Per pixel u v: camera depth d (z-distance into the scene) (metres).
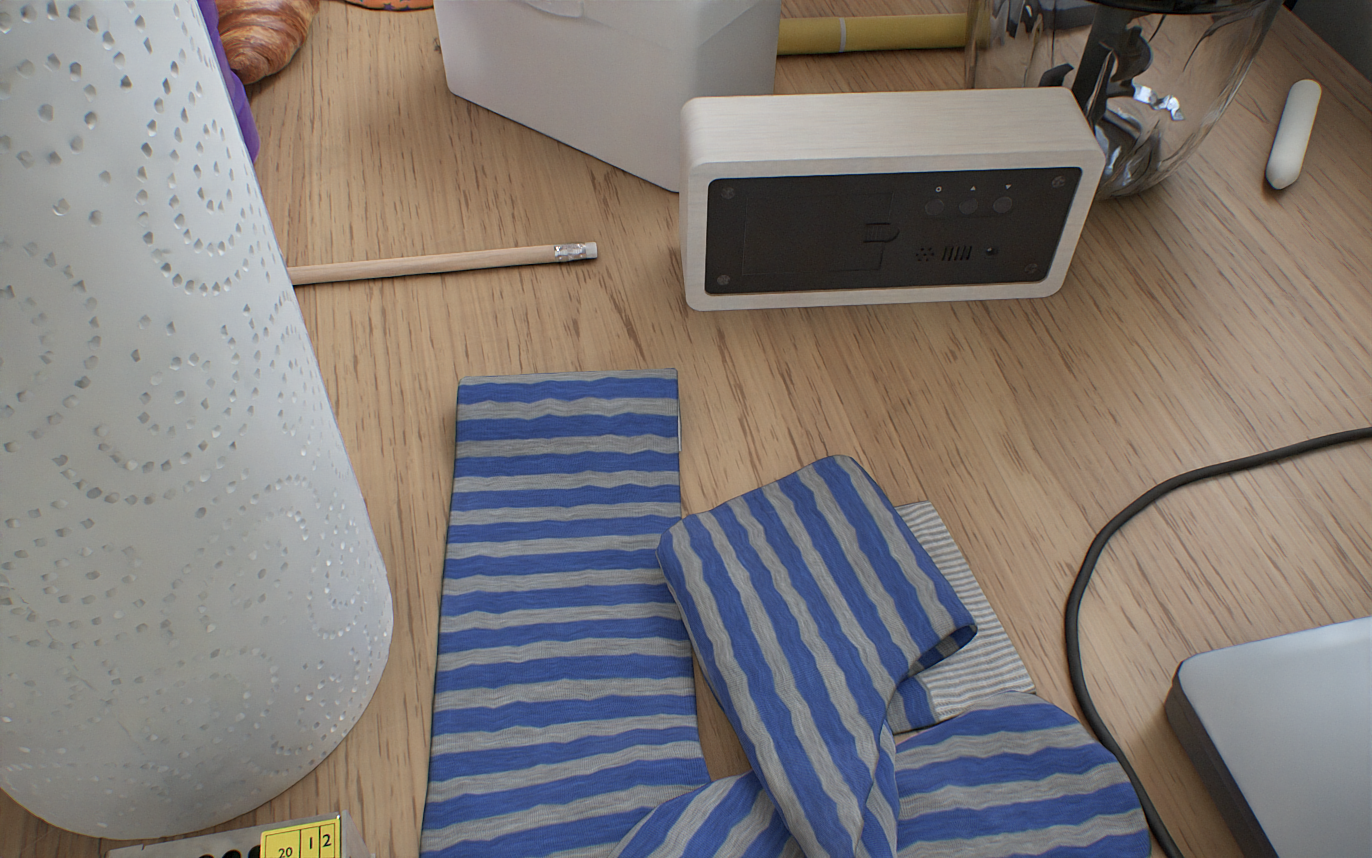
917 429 0.411
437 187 0.499
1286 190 0.505
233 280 0.225
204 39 0.213
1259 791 0.300
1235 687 0.319
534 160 0.512
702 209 0.412
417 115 0.534
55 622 0.233
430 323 0.443
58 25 0.168
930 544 0.376
